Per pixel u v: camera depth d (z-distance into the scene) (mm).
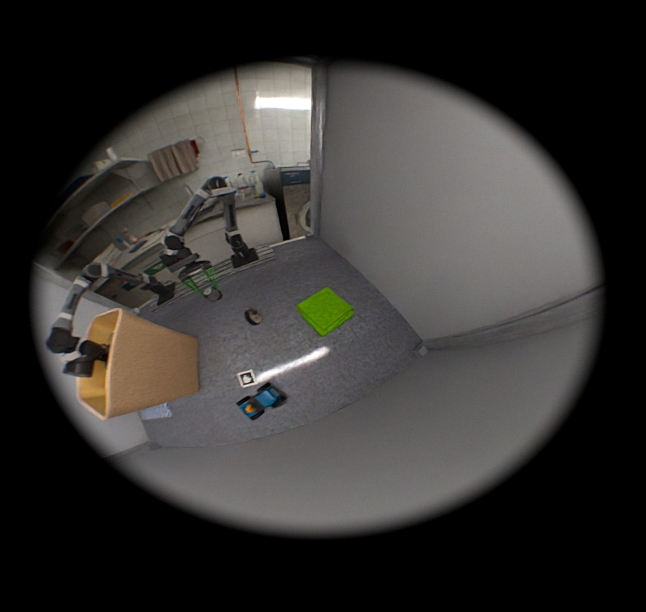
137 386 104
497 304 156
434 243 248
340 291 551
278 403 281
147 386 128
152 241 597
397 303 489
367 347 426
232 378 347
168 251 288
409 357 399
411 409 166
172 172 364
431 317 360
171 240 272
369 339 442
